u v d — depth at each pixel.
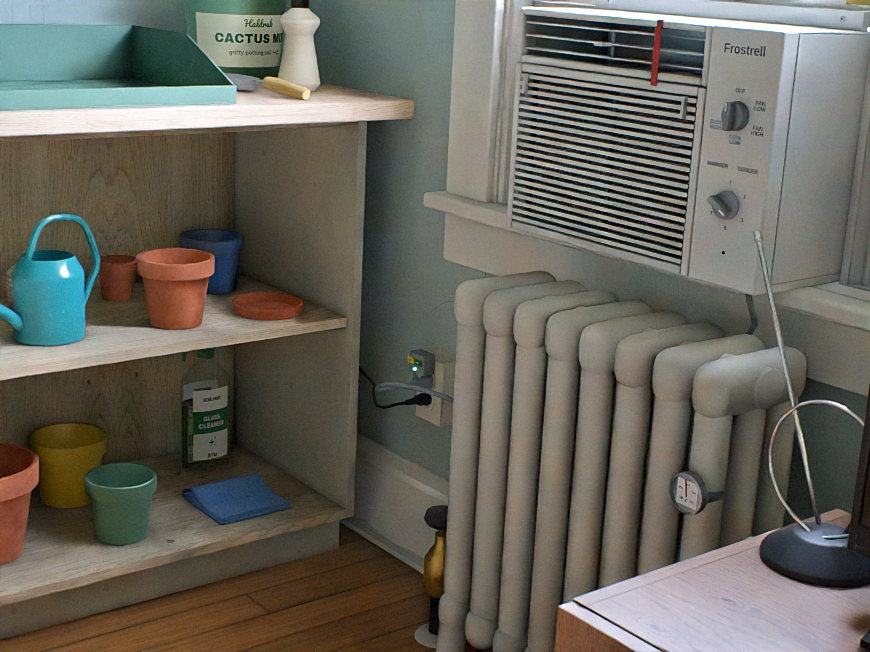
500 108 2.161
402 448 2.503
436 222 2.333
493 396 1.904
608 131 1.811
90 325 2.260
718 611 1.231
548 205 1.976
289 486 2.565
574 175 1.911
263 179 2.556
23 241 2.407
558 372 1.788
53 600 2.191
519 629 1.943
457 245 2.267
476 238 2.225
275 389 2.623
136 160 2.503
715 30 1.645
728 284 1.680
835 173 1.691
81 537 2.303
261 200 2.572
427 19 2.280
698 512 1.602
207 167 2.598
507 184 2.192
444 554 2.167
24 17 2.358
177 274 2.211
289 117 2.116
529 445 1.866
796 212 1.662
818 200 1.683
